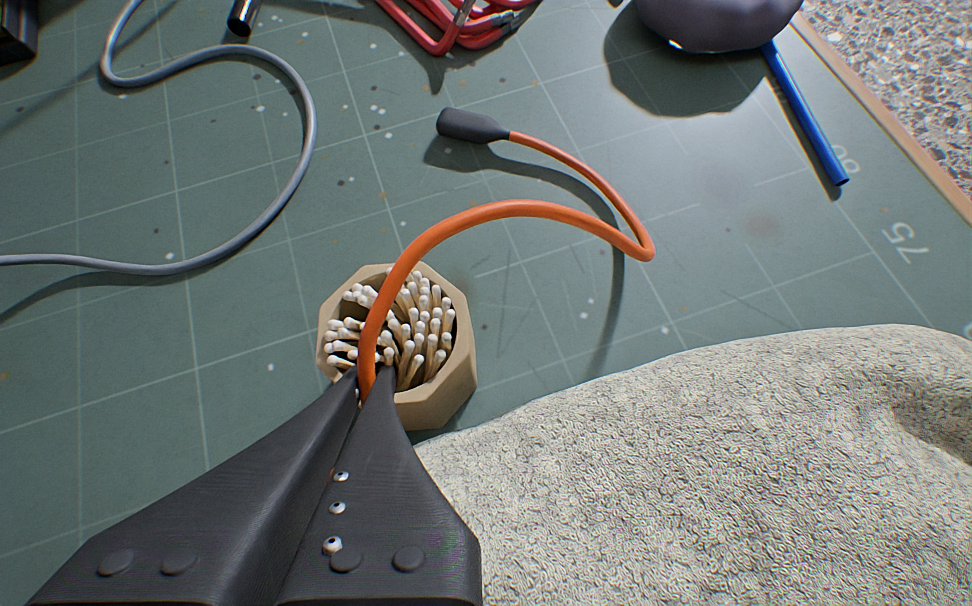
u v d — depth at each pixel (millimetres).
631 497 139
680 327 212
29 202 256
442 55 284
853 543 130
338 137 264
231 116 273
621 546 133
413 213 242
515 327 216
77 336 224
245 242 239
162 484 197
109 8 315
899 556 130
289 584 67
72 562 70
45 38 307
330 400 120
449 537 74
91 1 319
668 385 156
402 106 270
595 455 145
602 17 290
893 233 225
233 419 206
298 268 233
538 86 271
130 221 248
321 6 306
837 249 223
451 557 70
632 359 208
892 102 1391
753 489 135
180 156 264
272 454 96
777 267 221
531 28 290
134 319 226
